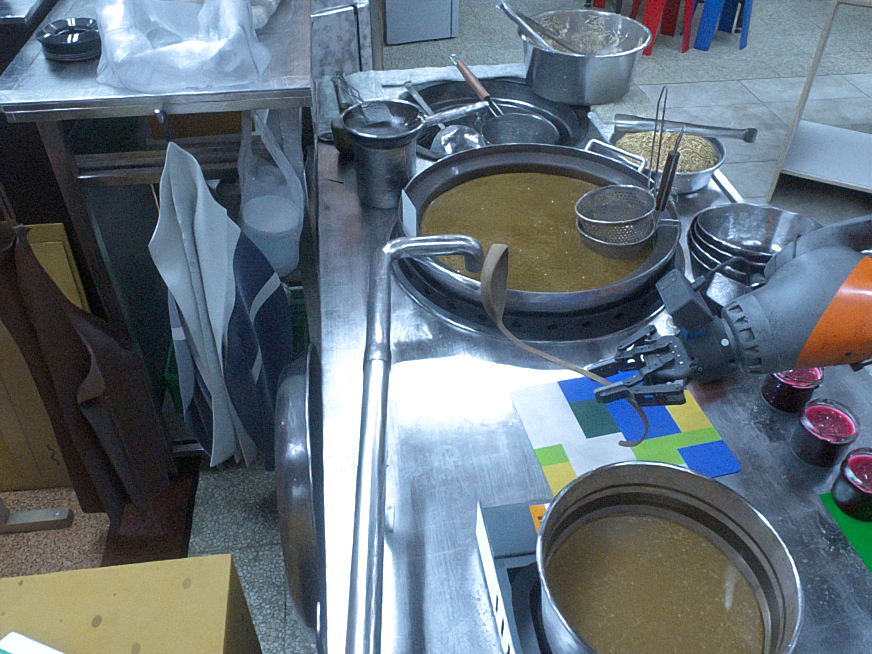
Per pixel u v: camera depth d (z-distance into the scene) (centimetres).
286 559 118.6
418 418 117.6
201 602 96.6
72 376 156.2
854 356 87.4
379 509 86.5
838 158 320.2
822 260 87.9
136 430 179.3
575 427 115.9
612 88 198.4
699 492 82.4
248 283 147.3
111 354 164.7
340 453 112.3
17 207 165.9
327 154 182.6
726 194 174.4
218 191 168.6
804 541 101.0
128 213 197.5
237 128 152.5
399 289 142.4
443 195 160.8
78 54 131.4
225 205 169.9
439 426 116.4
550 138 202.2
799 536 101.6
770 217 141.7
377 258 124.9
